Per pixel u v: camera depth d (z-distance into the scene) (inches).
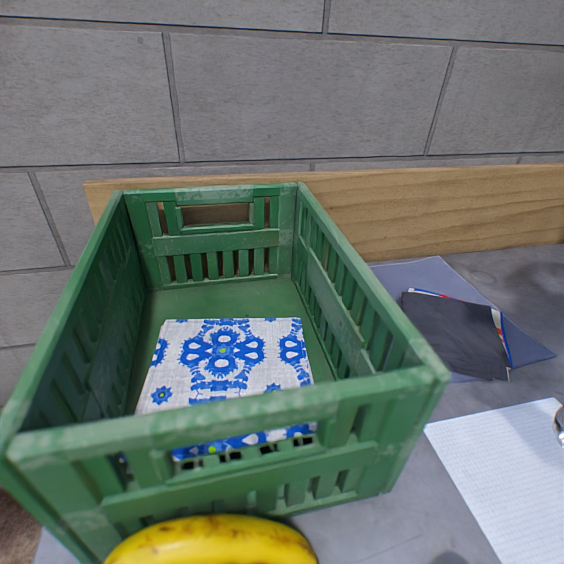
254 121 23.05
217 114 22.28
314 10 20.18
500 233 30.05
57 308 10.90
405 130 25.84
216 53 20.34
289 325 21.02
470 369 19.09
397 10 21.13
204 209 22.54
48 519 8.90
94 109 20.60
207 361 18.44
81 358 12.19
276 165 25.18
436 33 22.39
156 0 18.35
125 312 17.42
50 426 9.24
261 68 21.32
